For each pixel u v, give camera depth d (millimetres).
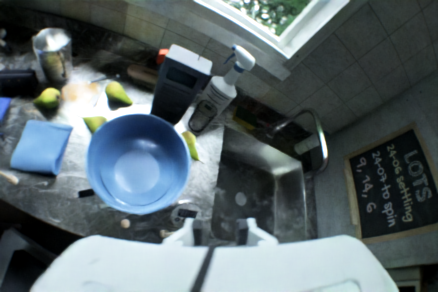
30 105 334
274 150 768
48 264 582
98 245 90
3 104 266
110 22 447
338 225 616
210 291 68
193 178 514
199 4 388
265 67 550
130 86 529
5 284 351
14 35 335
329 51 457
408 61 366
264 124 789
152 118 414
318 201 761
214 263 86
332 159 762
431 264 434
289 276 74
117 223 366
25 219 715
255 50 501
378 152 543
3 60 299
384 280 54
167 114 514
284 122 685
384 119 549
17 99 312
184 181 392
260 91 668
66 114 390
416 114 413
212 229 675
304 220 686
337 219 632
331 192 712
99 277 67
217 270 81
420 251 285
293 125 780
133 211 308
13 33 333
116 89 440
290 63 513
